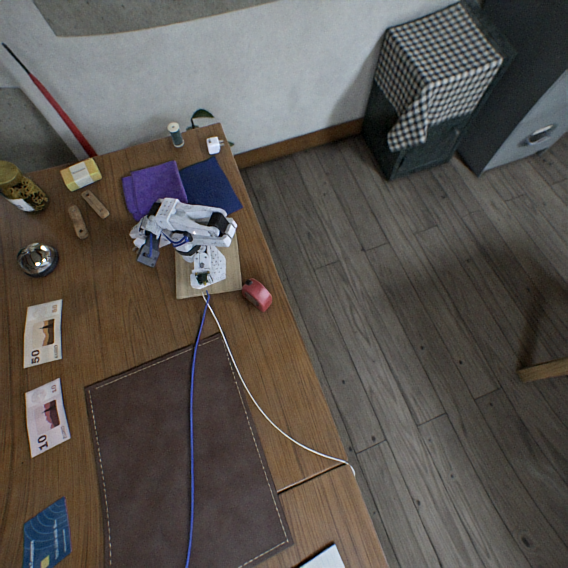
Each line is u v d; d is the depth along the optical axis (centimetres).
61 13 122.9
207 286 79.9
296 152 217.3
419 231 195.7
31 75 124.3
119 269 82.4
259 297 73.7
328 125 208.7
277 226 196.1
